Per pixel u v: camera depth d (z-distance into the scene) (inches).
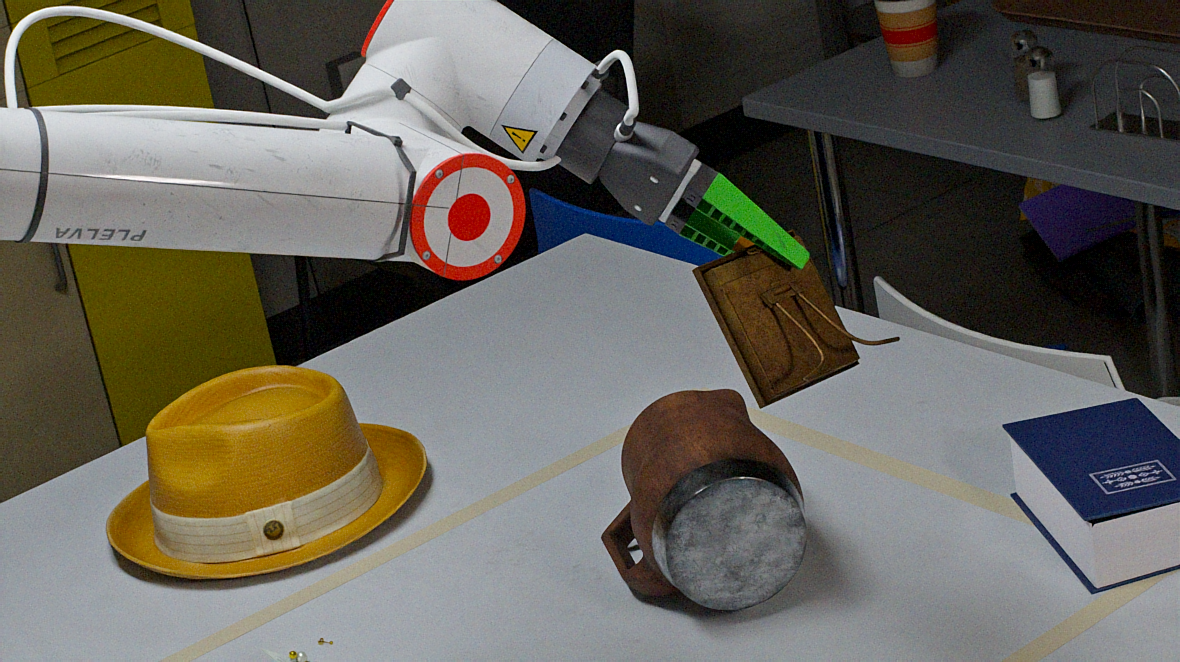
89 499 93.52
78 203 58.41
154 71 155.35
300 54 182.91
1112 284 170.74
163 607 84.70
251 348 163.72
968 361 90.78
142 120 60.08
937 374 90.28
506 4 166.84
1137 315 168.46
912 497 82.36
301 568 85.54
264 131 61.62
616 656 76.67
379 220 62.49
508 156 164.35
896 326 94.62
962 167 199.24
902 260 184.59
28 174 57.60
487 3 67.64
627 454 80.85
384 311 191.82
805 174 203.92
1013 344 93.03
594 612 79.35
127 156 58.96
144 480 94.19
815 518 82.29
